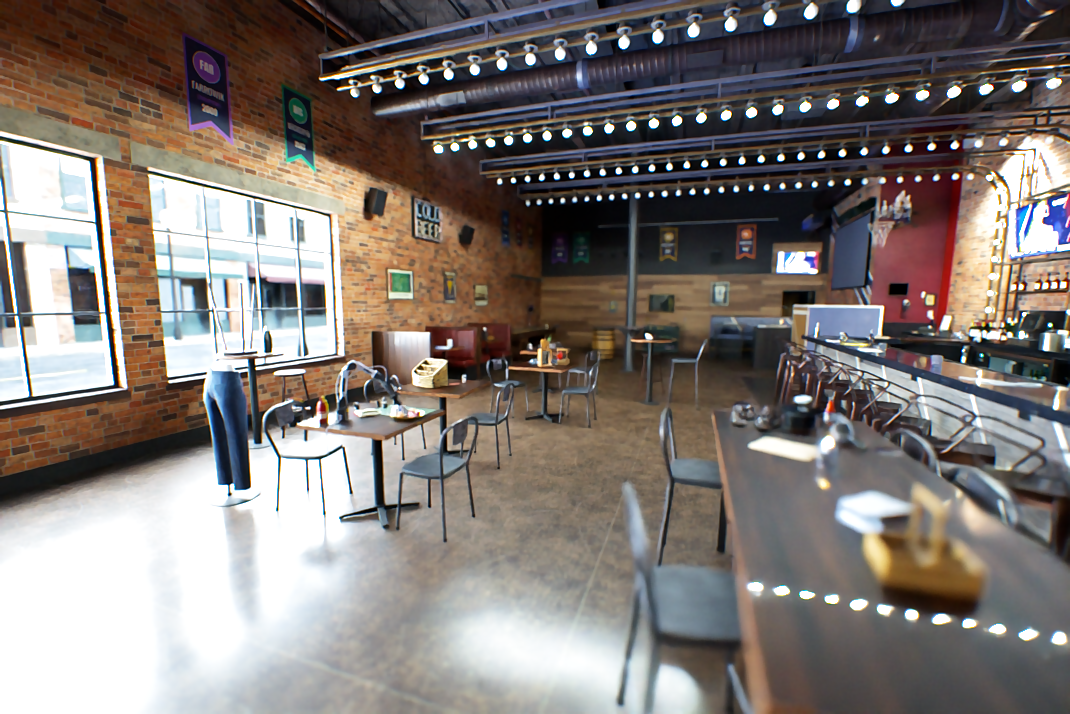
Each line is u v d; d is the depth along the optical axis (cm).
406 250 886.1
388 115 685.7
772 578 115.9
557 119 573.6
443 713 176.1
